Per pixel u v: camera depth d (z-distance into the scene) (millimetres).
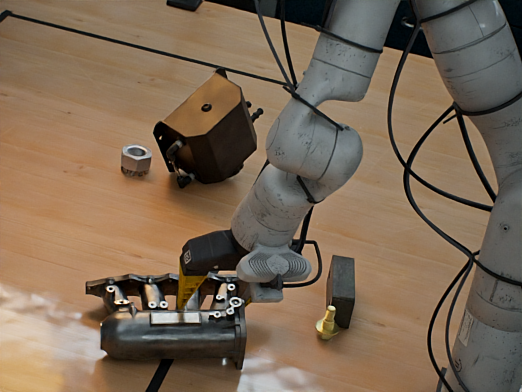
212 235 1719
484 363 1734
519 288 1675
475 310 1719
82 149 2298
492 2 1582
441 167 2451
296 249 1707
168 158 2183
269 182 1615
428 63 2824
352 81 1539
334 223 2229
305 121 1541
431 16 1576
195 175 2243
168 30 2753
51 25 2684
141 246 2081
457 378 1756
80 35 2668
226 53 2706
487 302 1701
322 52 1544
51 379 1785
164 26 2766
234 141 2224
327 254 2147
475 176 2443
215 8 2884
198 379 1834
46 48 2596
